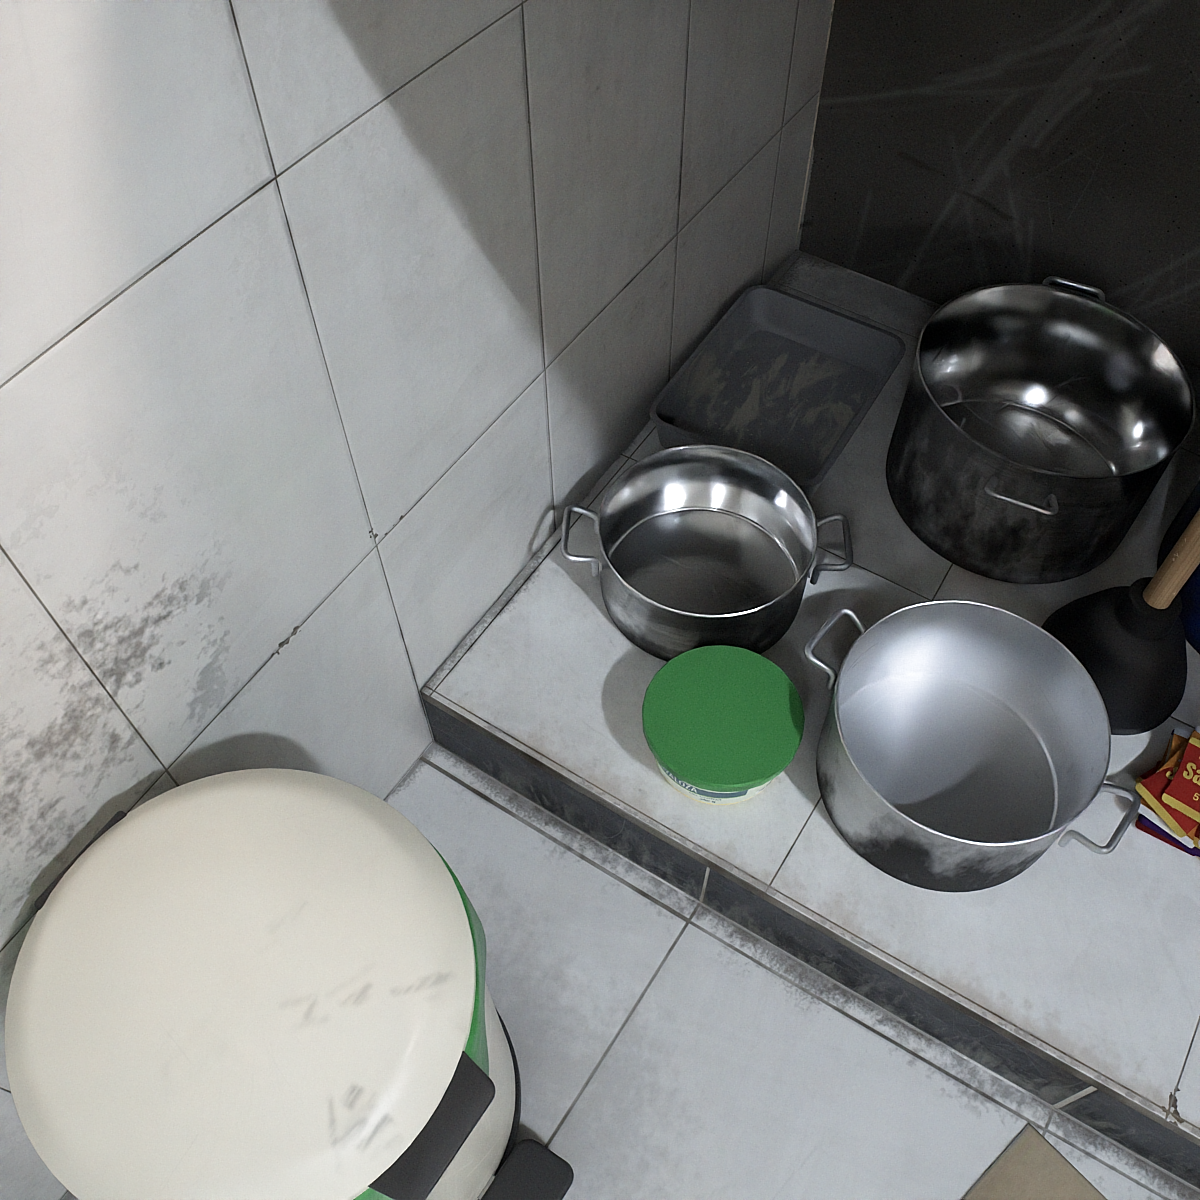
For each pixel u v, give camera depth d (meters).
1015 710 0.924
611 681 0.953
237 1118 0.490
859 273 1.270
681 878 0.919
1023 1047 0.778
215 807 0.588
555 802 0.959
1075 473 1.080
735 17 0.881
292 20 0.491
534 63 0.672
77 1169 0.488
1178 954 0.802
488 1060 0.597
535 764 0.918
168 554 0.590
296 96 0.516
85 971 0.529
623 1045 0.867
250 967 0.524
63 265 0.447
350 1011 0.518
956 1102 0.834
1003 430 1.115
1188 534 0.786
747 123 1.004
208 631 0.653
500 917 0.931
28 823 0.584
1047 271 1.127
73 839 0.625
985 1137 0.818
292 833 0.575
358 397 0.678
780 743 0.847
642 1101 0.841
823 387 1.155
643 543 1.035
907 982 0.810
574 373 0.932
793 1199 0.797
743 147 1.022
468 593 0.950
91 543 0.535
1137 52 0.919
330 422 0.665
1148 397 1.003
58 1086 0.502
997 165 1.074
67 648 0.553
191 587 0.620
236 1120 0.489
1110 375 1.040
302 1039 0.507
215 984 0.519
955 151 1.089
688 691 0.875
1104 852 0.752
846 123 1.137
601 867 0.956
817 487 1.057
